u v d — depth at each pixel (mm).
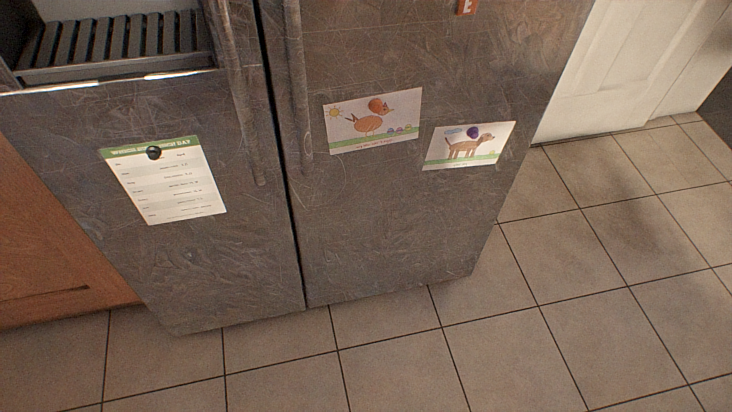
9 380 1306
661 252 1645
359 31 665
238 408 1287
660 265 1613
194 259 1023
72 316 1418
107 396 1291
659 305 1523
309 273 1195
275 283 1195
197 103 698
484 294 1521
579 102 1782
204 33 657
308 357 1379
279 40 646
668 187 1824
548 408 1320
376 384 1340
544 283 1554
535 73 814
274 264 1119
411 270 1321
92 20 665
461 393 1334
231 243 1008
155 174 792
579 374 1380
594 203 1762
